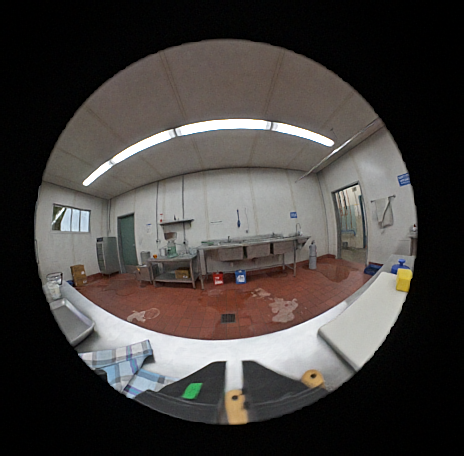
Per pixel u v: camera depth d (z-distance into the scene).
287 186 2.634
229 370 0.098
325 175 2.269
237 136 1.551
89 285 1.288
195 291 1.949
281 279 2.045
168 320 1.054
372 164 0.695
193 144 1.645
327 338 0.095
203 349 0.151
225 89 0.636
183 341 0.169
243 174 2.653
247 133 1.472
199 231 2.634
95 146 0.689
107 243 2.236
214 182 2.656
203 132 1.388
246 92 0.675
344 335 0.074
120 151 1.148
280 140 1.571
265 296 1.550
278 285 1.823
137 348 0.103
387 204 0.573
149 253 2.391
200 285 2.229
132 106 0.501
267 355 0.120
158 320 1.015
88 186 1.457
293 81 0.362
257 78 0.448
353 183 1.383
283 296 1.430
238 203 2.638
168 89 0.490
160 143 1.396
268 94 0.661
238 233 2.623
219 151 1.962
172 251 2.198
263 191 2.638
